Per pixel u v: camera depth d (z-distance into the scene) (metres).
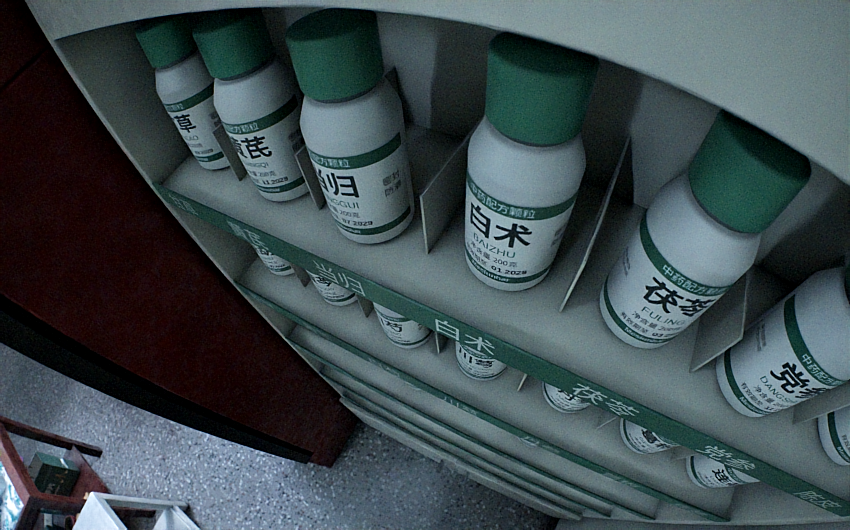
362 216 0.290
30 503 0.749
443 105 0.360
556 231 0.244
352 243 0.330
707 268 0.183
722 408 0.264
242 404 0.801
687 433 0.252
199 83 0.285
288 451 1.104
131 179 0.372
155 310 0.493
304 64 0.183
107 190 0.346
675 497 0.443
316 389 1.127
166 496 1.465
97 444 1.548
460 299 0.306
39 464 1.108
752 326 0.235
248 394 0.810
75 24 0.150
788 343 0.190
